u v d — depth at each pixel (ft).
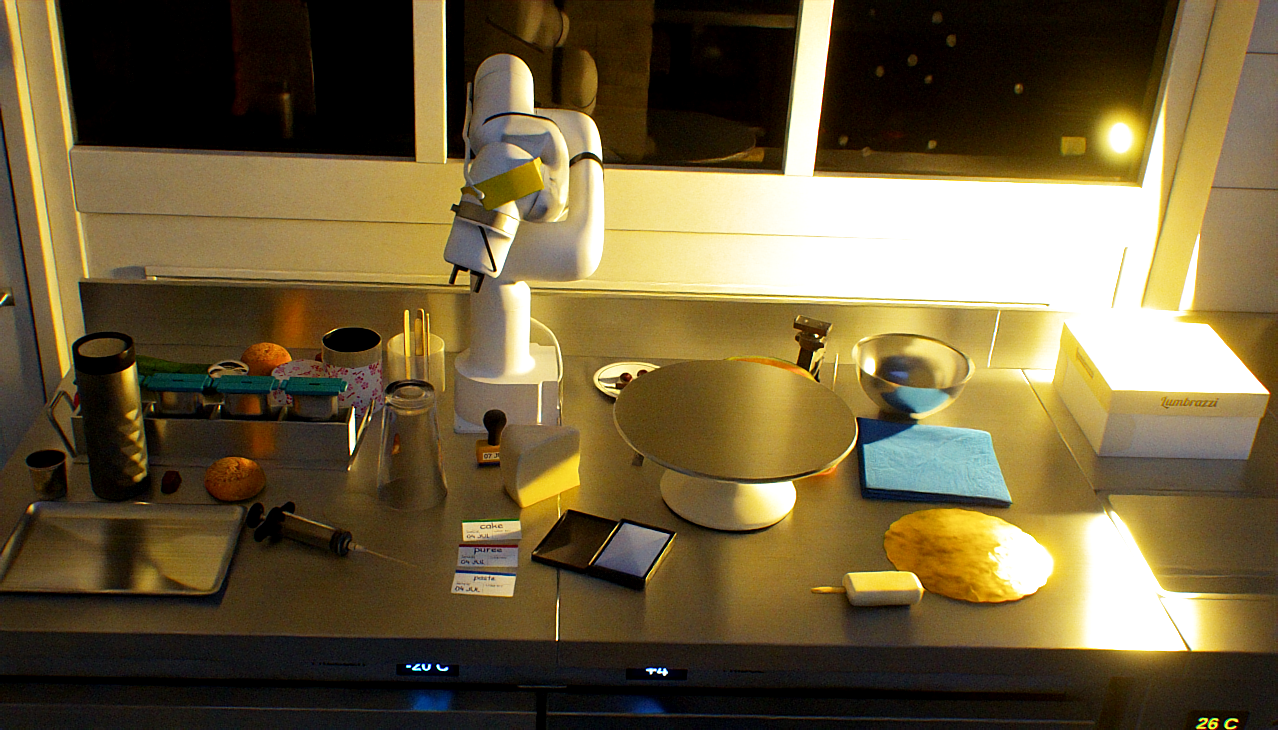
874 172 7.305
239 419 6.046
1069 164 7.789
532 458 5.806
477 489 5.998
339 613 5.217
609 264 7.442
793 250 7.436
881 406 6.625
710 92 21.350
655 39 20.750
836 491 6.118
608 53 6.980
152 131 15.208
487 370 6.366
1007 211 7.329
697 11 20.576
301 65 7.588
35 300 7.274
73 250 7.274
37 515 5.652
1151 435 6.444
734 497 5.855
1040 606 5.458
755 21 20.669
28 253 7.152
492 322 6.250
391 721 5.301
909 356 6.915
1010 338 7.144
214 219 7.260
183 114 7.811
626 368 6.960
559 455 5.907
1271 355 7.234
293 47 7.533
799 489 6.118
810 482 6.173
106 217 7.237
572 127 6.460
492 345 6.302
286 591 5.318
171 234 7.291
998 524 5.932
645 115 7.134
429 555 5.563
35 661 5.284
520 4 6.855
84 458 6.042
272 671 5.339
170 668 5.318
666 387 6.039
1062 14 14.985
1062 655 5.247
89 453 5.741
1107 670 5.287
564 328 7.044
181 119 7.829
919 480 6.185
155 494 5.849
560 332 7.054
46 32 6.749
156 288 6.878
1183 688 5.382
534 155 5.989
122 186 7.124
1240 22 6.607
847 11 26.342
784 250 7.434
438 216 7.250
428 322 6.596
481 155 5.751
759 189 7.232
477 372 6.383
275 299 6.924
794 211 7.294
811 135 7.102
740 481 5.426
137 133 14.651
